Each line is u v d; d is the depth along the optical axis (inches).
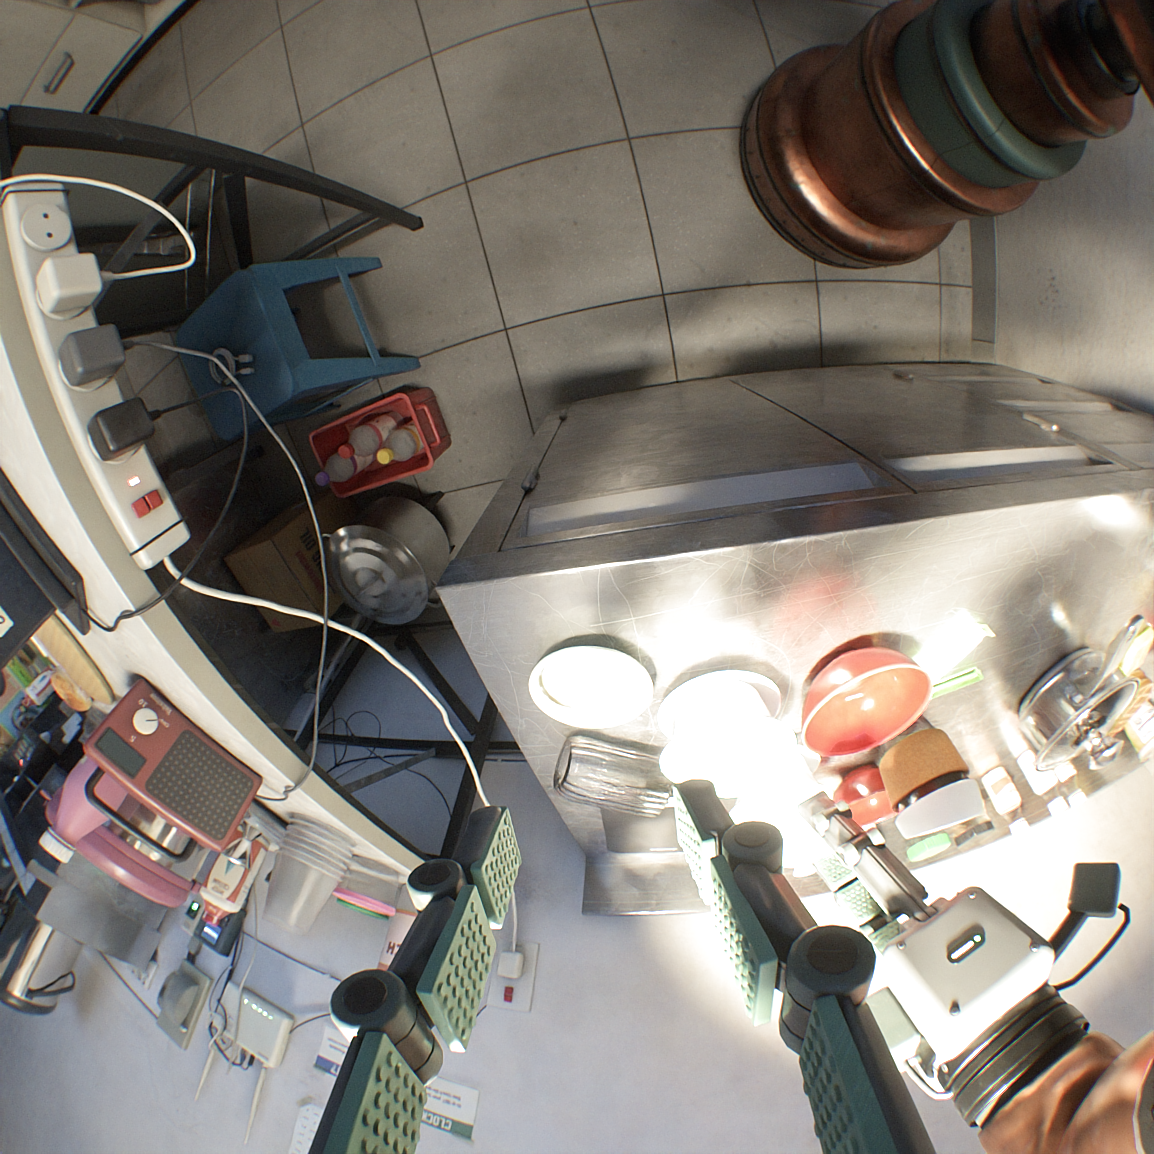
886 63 7.95
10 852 12.19
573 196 28.09
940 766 10.02
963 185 10.85
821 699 9.87
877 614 10.41
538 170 26.80
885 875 5.63
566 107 22.95
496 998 16.74
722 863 3.03
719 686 11.14
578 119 23.62
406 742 36.10
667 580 10.50
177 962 16.57
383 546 35.71
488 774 32.27
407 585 37.96
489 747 33.97
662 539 10.78
